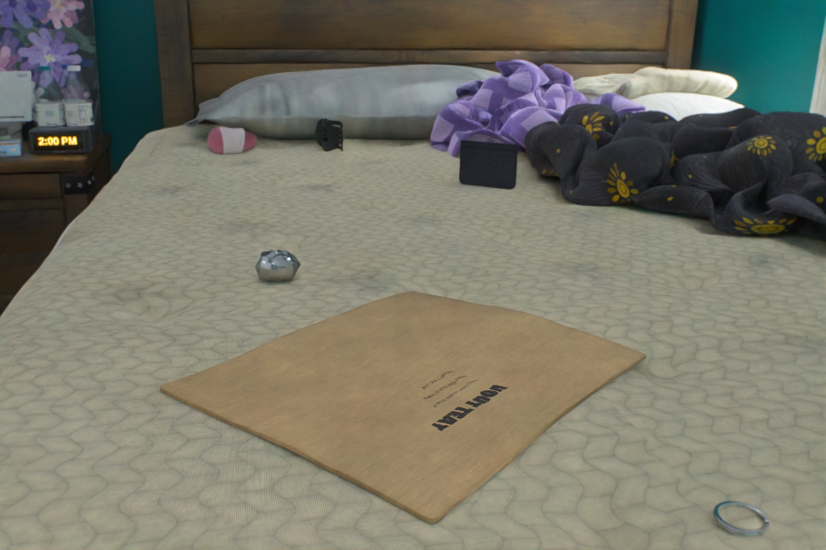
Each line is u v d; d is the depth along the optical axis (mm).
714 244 981
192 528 424
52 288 792
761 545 419
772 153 1045
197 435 515
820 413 555
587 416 545
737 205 1030
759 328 711
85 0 2072
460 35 2142
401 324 696
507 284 824
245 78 2055
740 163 1075
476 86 1718
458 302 759
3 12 2032
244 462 484
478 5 2127
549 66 1783
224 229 1011
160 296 785
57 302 748
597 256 919
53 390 572
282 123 1695
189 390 571
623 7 2218
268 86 1713
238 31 2015
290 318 718
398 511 441
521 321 701
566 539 433
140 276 828
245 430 518
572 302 769
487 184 1294
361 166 1453
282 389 583
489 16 2143
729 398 579
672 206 1109
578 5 2188
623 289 812
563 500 461
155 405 554
